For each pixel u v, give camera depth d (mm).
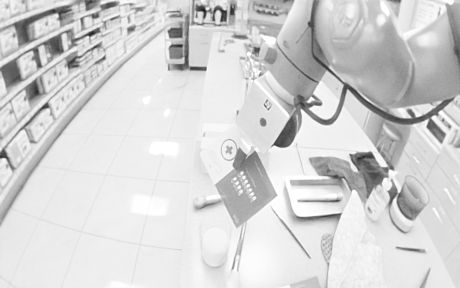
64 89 2228
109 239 1360
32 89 1883
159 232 1485
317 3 162
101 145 2142
